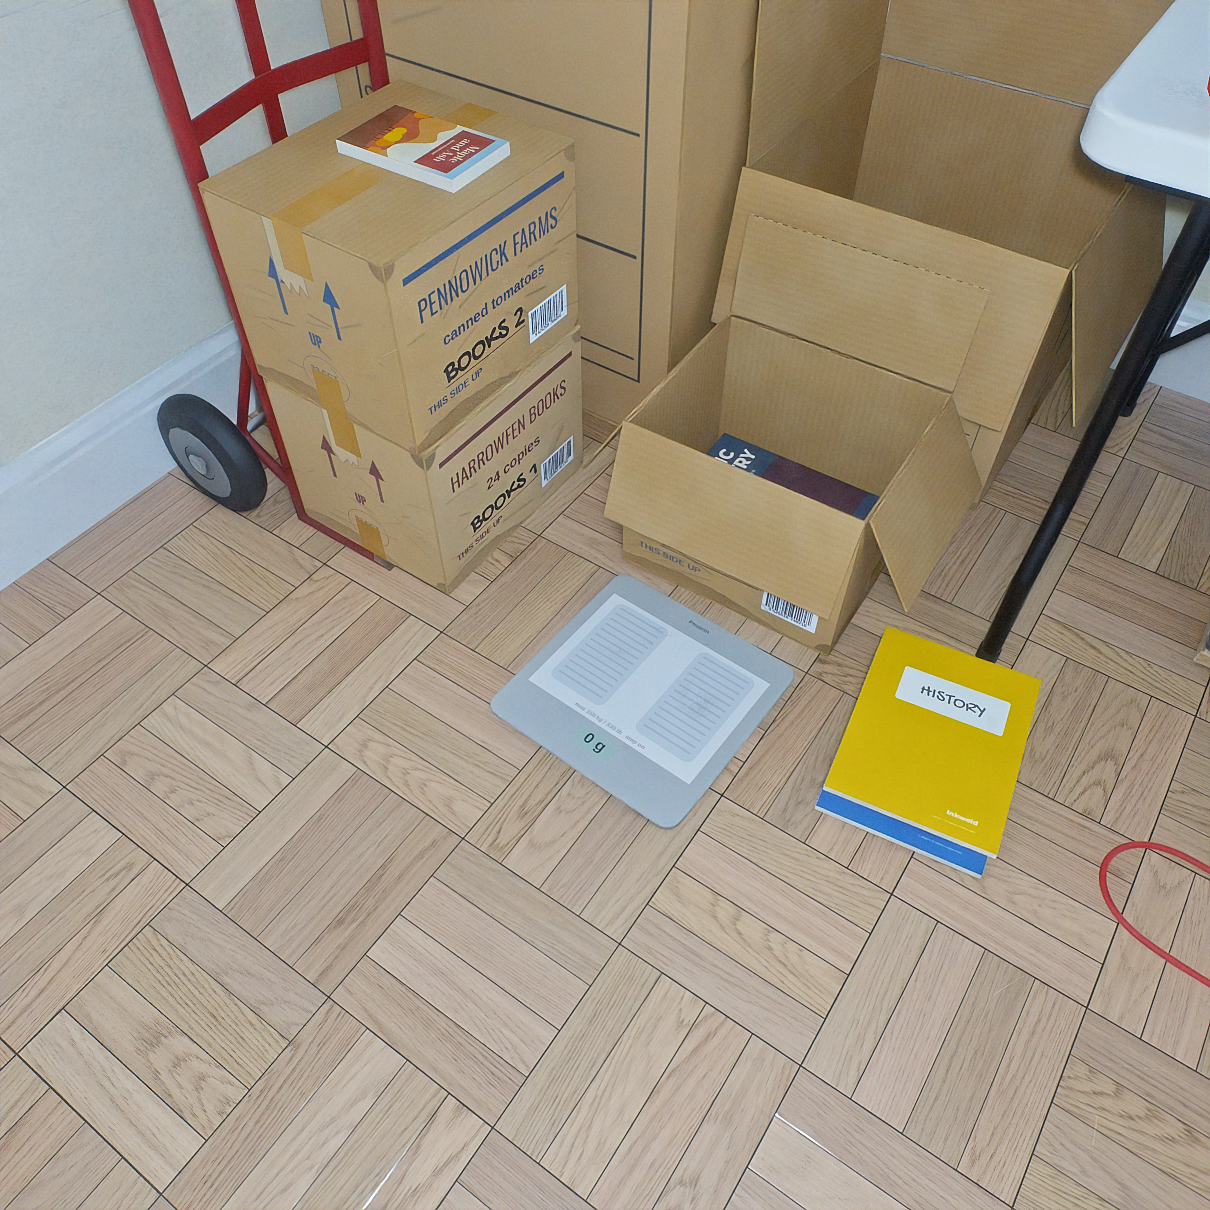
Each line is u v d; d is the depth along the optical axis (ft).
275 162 3.888
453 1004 3.595
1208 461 5.429
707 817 4.068
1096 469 5.387
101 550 4.998
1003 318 4.338
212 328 5.262
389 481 4.413
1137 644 4.634
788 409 4.980
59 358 4.617
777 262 4.526
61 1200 3.204
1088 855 3.966
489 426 4.435
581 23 4.111
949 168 5.646
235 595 4.813
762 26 4.243
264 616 4.731
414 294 3.643
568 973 3.666
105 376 4.858
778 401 4.982
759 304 4.684
